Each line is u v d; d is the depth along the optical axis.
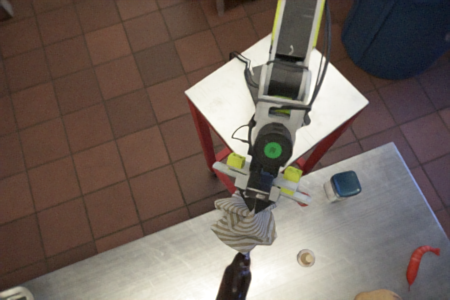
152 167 1.820
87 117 1.909
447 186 1.778
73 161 1.836
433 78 1.967
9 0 2.153
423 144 1.848
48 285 0.821
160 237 0.853
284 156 0.512
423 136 1.862
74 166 1.827
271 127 0.507
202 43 2.048
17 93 1.957
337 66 1.995
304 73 0.540
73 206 1.760
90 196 1.775
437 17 1.434
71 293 0.815
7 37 2.070
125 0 2.146
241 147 0.882
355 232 0.853
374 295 0.770
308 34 0.543
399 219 0.862
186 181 1.796
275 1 2.136
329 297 0.809
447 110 1.907
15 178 1.807
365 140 1.857
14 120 1.907
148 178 1.802
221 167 0.672
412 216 0.864
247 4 2.131
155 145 1.857
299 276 0.823
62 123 1.901
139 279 0.824
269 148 0.510
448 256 0.835
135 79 1.979
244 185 0.649
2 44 2.056
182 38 2.060
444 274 0.823
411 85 1.954
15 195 1.780
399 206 0.872
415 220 0.861
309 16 0.541
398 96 1.934
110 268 0.832
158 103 1.932
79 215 1.746
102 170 1.817
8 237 1.715
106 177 1.805
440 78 1.967
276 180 0.623
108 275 0.827
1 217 1.746
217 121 0.904
